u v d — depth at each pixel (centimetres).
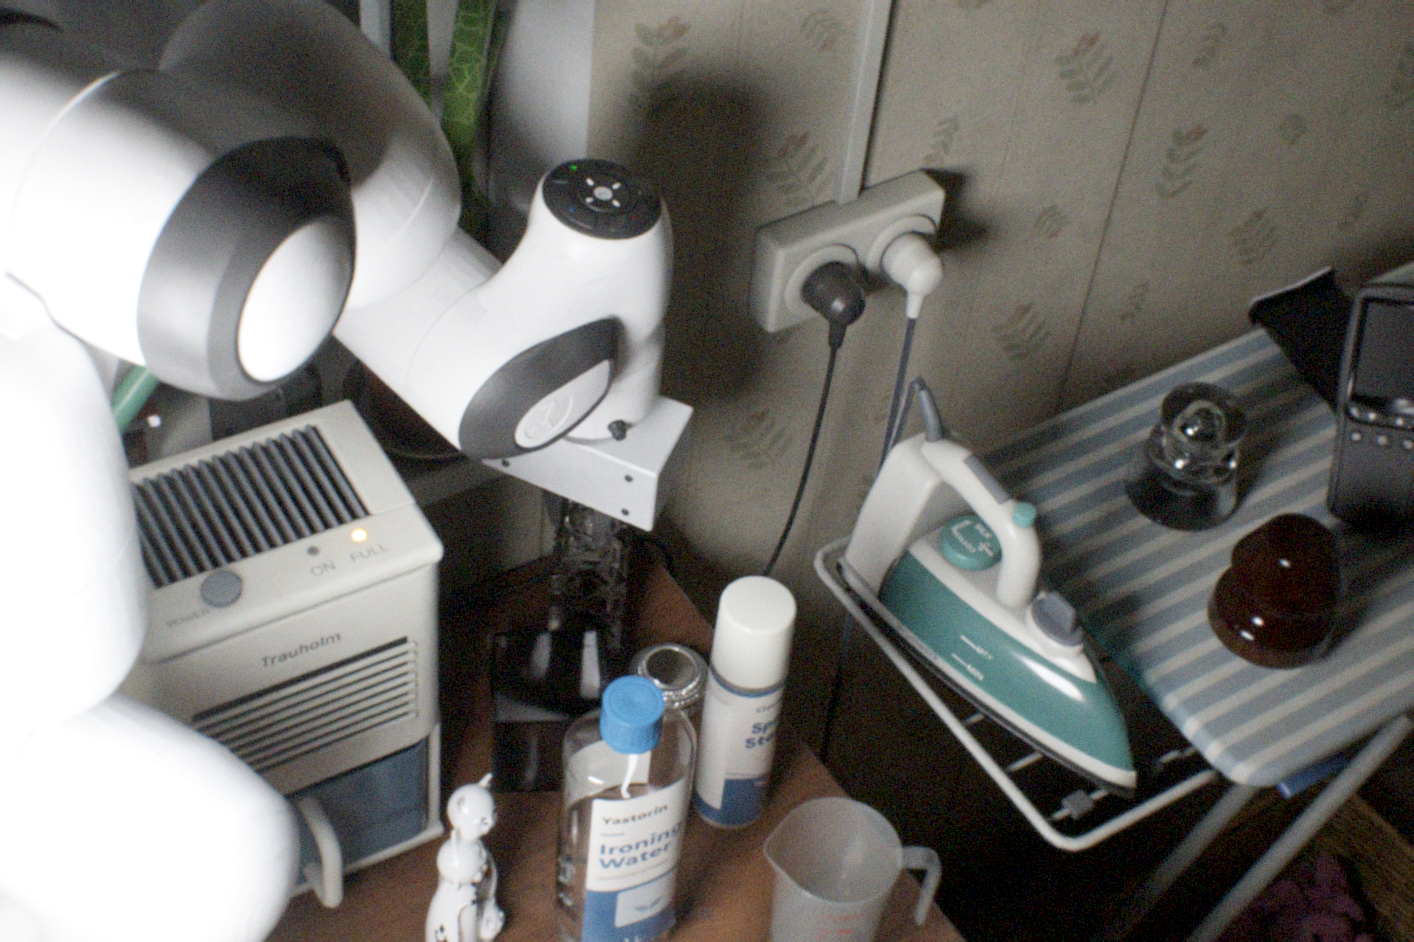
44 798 104.7
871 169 162.8
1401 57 193.5
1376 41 189.6
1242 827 248.9
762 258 160.1
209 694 127.1
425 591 131.1
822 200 162.0
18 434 88.1
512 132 154.0
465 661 160.9
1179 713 162.5
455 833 135.7
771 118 153.2
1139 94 175.4
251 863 104.4
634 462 141.4
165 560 134.9
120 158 87.2
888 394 182.9
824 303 159.6
